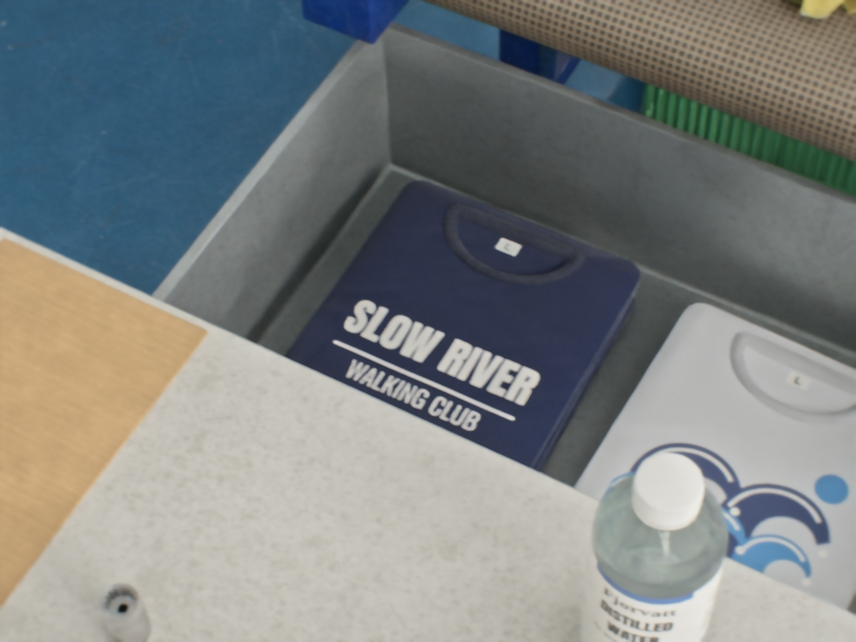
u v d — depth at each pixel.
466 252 1.848
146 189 2.545
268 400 1.336
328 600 1.233
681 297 1.893
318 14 1.775
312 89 2.657
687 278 1.895
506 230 1.867
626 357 1.848
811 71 1.540
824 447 1.723
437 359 1.770
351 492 1.285
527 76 1.782
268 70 2.684
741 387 1.769
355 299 1.817
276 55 2.703
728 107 1.593
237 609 1.230
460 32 2.724
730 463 1.715
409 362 1.769
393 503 1.279
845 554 1.652
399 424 1.320
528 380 1.751
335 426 1.320
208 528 1.270
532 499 1.279
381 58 1.869
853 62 1.538
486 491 1.284
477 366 1.764
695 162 1.743
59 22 2.760
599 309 1.803
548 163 1.866
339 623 1.222
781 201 1.721
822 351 1.847
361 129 1.897
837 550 1.655
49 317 1.383
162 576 1.247
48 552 1.260
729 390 1.767
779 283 1.820
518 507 1.275
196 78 2.677
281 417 1.326
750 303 1.871
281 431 1.319
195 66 2.693
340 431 1.317
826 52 1.546
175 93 2.659
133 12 2.769
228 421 1.325
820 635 1.207
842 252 1.732
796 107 1.549
